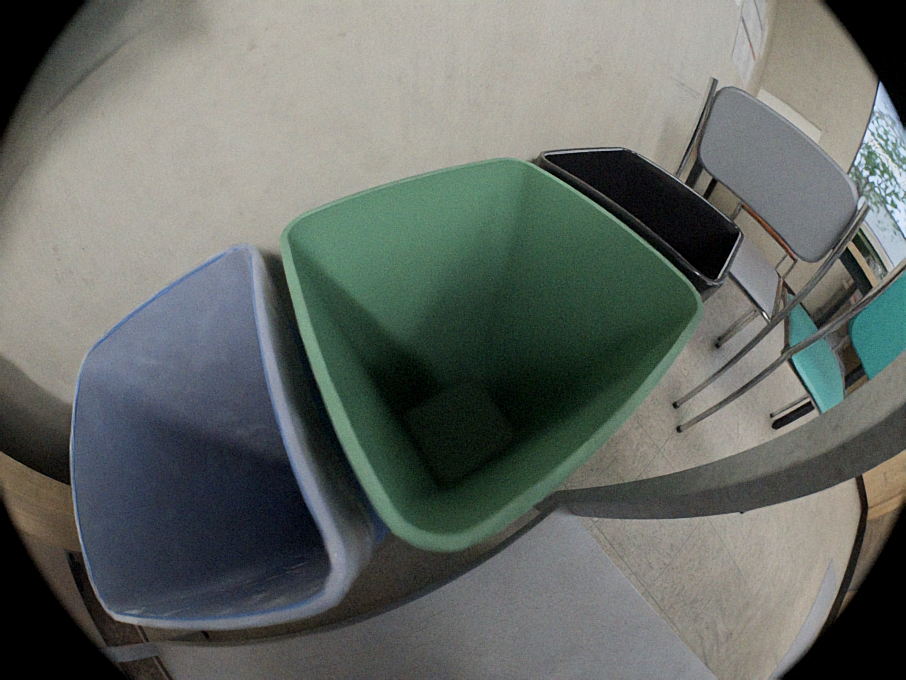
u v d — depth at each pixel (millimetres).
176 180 139
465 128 276
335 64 156
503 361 579
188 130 119
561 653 199
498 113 278
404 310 410
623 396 156
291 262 189
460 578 305
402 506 118
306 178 225
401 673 179
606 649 186
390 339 441
